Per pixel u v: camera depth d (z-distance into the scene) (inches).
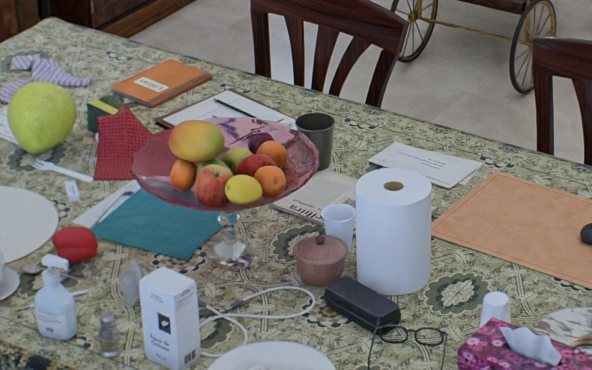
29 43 165.28
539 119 155.82
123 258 129.63
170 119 149.38
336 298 122.37
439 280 127.13
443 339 118.99
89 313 122.77
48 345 118.95
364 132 148.84
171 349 115.52
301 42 165.75
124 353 118.27
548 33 224.85
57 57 162.52
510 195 138.59
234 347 119.04
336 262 124.74
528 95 222.93
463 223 134.46
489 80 226.98
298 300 124.52
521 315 122.94
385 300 121.48
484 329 115.43
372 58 233.04
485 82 226.41
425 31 241.44
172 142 124.70
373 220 122.54
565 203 137.47
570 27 243.08
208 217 135.02
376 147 146.32
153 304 114.77
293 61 166.43
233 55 233.60
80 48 164.42
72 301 118.86
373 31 160.56
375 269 124.49
